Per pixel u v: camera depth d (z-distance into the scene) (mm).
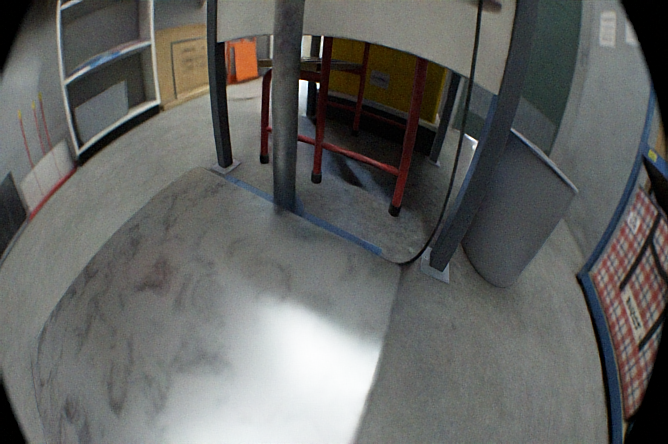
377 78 742
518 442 127
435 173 687
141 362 116
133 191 427
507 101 176
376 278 225
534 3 77
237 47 1382
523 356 233
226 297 185
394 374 240
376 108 791
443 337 278
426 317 303
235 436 106
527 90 840
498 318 298
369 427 192
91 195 386
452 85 569
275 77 217
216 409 116
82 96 459
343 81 816
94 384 74
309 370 153
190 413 106
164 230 227
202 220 251
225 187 305
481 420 177
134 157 568
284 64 205
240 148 629
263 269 215
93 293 133
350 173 585
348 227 430
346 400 138
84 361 80
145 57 761
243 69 1534
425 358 256
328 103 775
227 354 149
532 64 710
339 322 186
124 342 120
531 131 958
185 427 97
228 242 232
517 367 222
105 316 125
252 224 258
